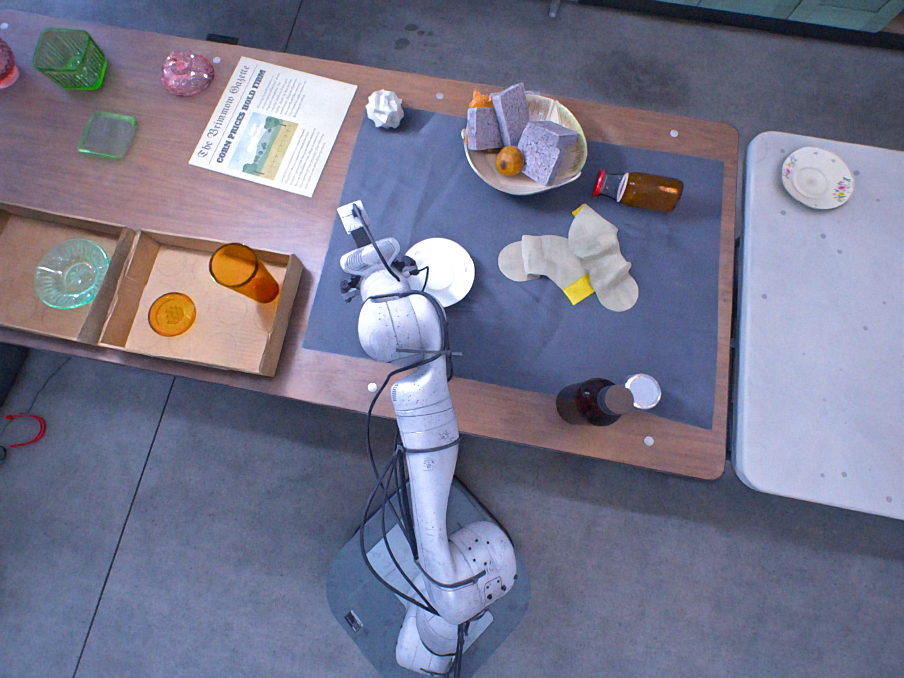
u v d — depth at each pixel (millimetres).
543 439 726
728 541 1372
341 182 838
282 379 750
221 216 822
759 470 713
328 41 1824
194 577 1353
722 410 736
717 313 774
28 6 1871
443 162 847
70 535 1382
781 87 1765
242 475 1423
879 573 1350
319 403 742
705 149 853
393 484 1415
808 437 725
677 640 1309
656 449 721
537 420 733
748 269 800
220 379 751
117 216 823
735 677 1287
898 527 1380
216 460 1434
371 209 824
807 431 728
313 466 1428
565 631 1316
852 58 1797
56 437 1452
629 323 771
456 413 736
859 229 812
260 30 1838
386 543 493
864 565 1355
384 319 442
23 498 1408
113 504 1403
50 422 1464
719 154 850
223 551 1370
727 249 804
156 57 907
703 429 729
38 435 1437
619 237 809
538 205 825
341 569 1084
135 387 1490
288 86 886
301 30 1838
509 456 1434
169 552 1370
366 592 1072
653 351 759
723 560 1360
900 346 761
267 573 1355
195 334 765
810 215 819
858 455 718
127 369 1505
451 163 846
